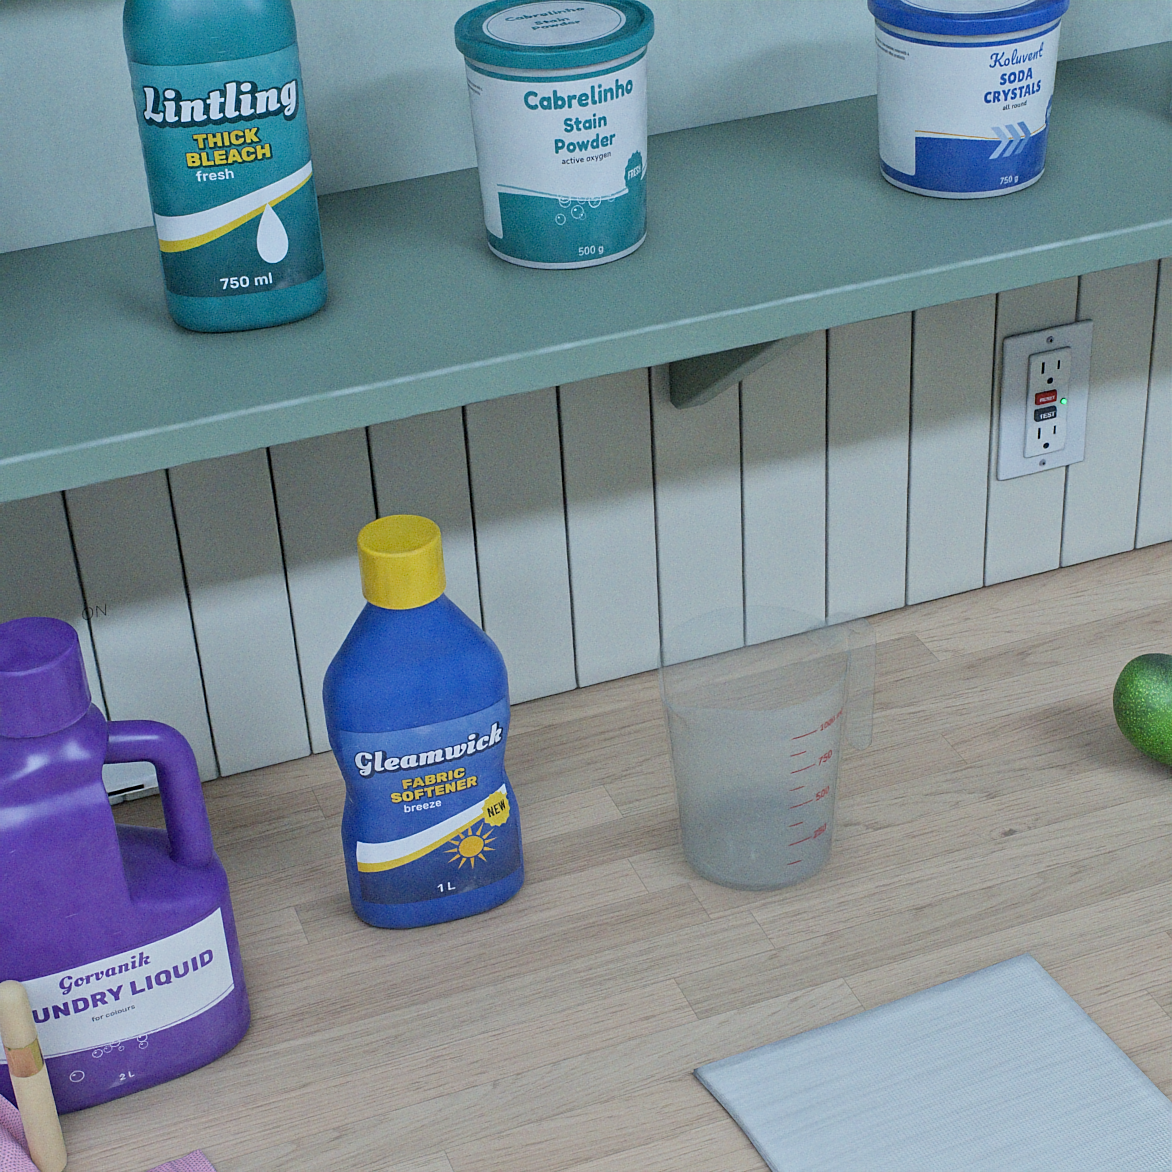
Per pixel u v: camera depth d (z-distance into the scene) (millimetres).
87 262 1308
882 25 1296
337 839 1491
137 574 1454
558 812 1503
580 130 1216
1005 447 1645
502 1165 1235
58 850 1194
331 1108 1279
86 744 1193
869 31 1462
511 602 1566
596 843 1473
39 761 1181
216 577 1475
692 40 1421
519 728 1588
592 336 1186
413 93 1374
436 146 1396
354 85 1358
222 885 1276
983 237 1270
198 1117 1278
